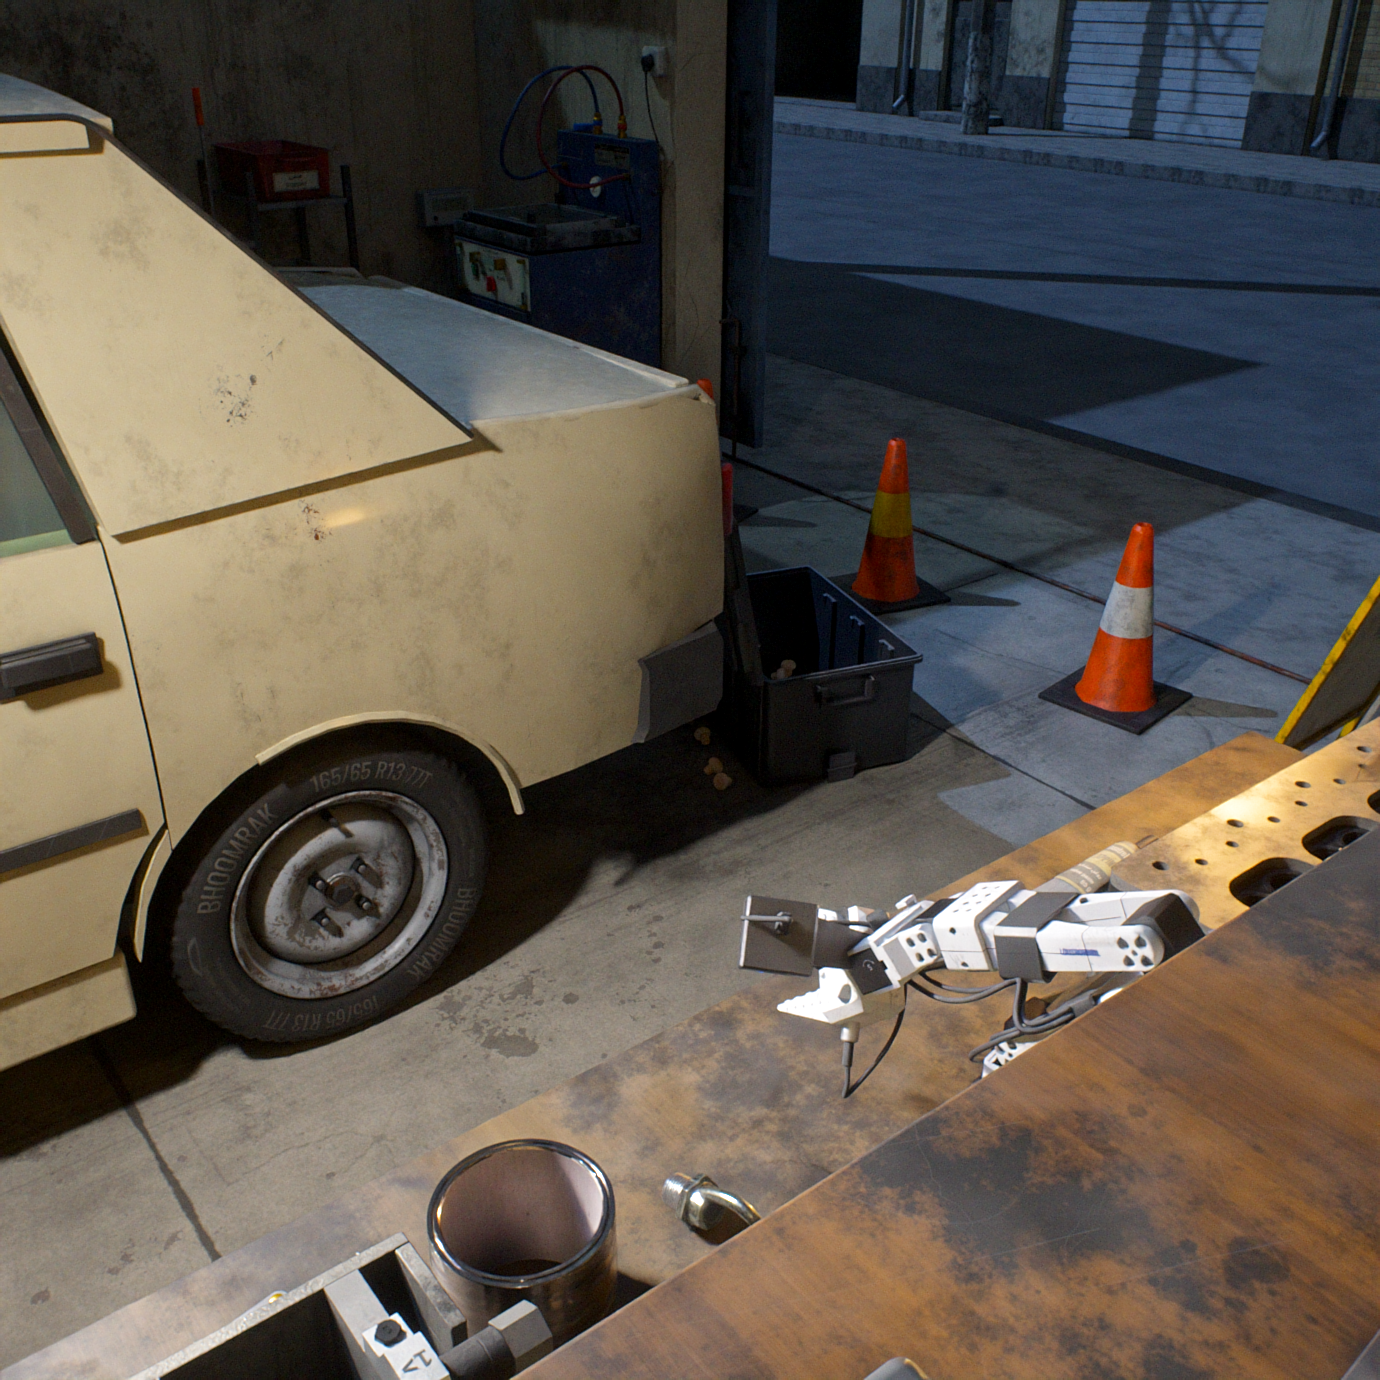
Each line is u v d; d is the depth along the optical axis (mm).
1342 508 4617
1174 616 3816
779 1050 969
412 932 2276
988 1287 294
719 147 4498
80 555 1721
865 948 803
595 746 2351
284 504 1868
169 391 1750
